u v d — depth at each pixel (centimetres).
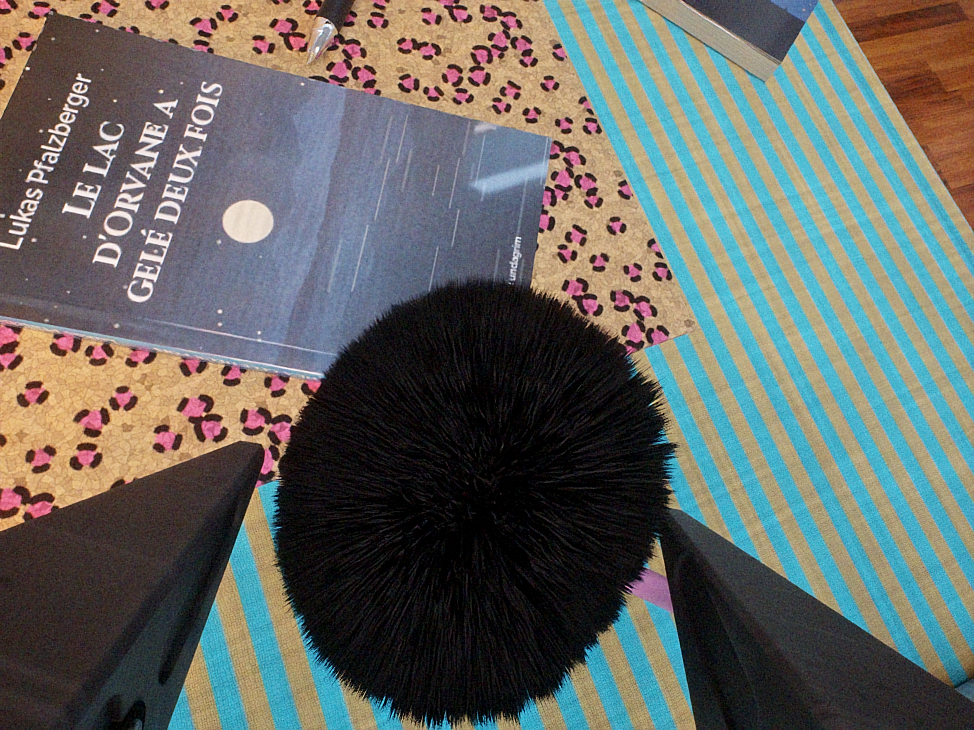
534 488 7.0
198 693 17.6
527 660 7.7
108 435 18.8
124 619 5.2
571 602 7.4
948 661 21.7
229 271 19.7
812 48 29.3
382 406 8.0
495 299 8.9
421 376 7.6
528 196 22.3
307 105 21.9
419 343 8.0
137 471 18.6
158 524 6.6
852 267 26.0
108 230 19.4
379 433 7.8
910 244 26.9
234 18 23.8
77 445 18.5
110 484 18.4
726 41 27.5
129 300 18.9
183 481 7.6
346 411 8.4
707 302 24.3
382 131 22.1
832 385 24.2
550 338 8.5
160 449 18.9
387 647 7.5
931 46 165.2
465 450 7.3
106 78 20.8
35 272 18.6
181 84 21.2
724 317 24.2
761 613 7.5
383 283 20.5
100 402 19.0
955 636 22.0
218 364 19.8
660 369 23.1
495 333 8.1
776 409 23.4
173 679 6.6
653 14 28.2
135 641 5.2
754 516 22.0
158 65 21.3
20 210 19.1
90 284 18.8
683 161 26.1
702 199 25.7
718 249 25.1
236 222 20.2
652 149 26.0
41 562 5.7
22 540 5.9
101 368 19.3
